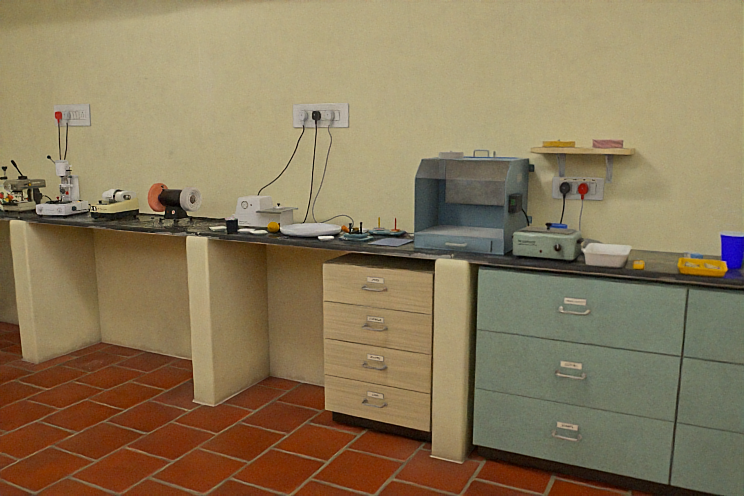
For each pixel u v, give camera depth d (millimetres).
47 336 3635
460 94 2748
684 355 2129
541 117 2617
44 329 3614
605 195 2556
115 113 3630
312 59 3030
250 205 3029
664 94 2406
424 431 2702
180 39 3349
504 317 2382
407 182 2919
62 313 3712
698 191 2407
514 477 2418
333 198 3099
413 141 2875
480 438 2501
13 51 3925
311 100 3067
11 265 4255
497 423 2460
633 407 2228
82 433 2758
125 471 2450
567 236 2267
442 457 2557
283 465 2505
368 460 2546
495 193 2663
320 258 3184
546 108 2602
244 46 3184
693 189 2414
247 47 3177
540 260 2314
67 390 3219
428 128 2835
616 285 2190
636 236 2529
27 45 3862
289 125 3142
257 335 3312
